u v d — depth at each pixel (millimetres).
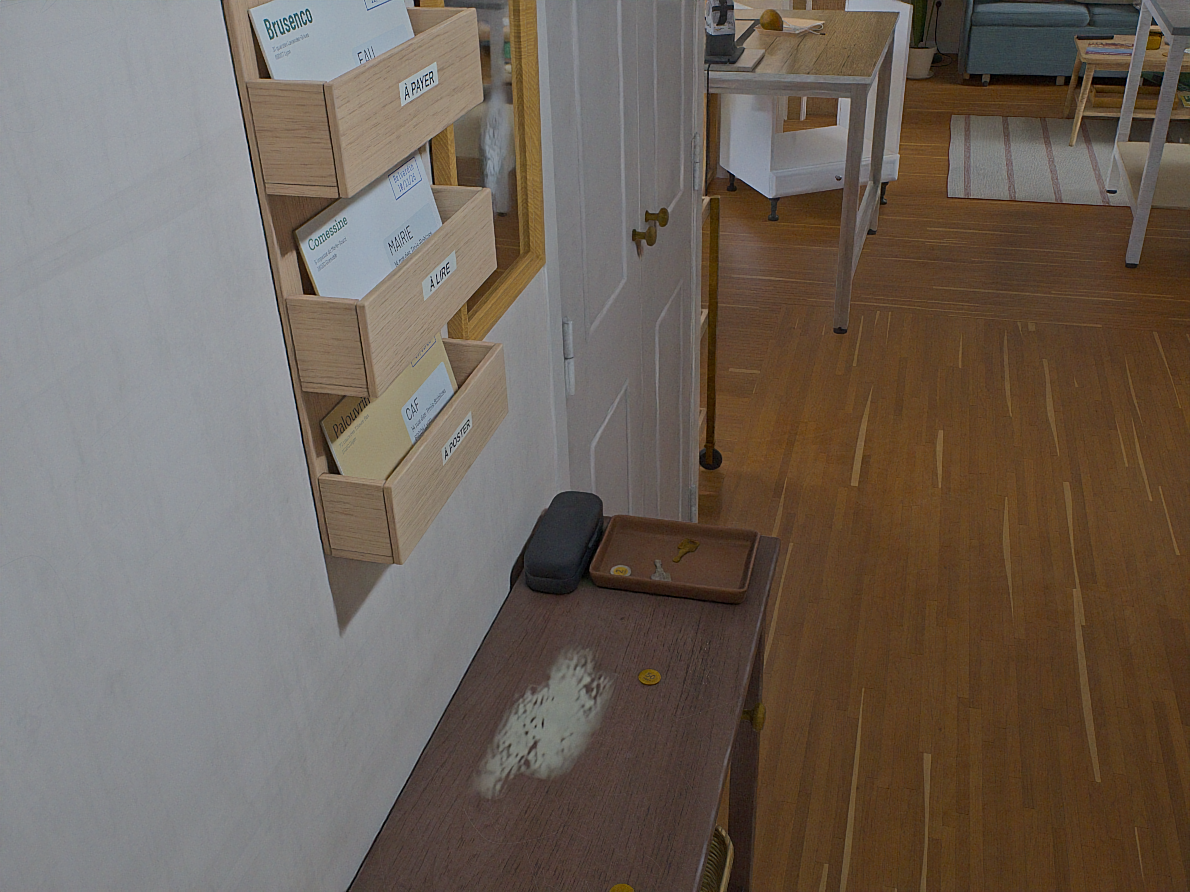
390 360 863
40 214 600
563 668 1281
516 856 1063
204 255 742
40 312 607
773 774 2269
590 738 1188
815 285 4344
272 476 854
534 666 1286
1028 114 6243
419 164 1010
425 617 1175
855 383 3660
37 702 637
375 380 844
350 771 1041
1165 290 4190
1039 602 2694
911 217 4937
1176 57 3986
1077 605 2680
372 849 1076
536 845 1073
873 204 4431
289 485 879
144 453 704
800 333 3990
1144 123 6005
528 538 1489
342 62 844
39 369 611
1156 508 3006
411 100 850
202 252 740
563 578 1379
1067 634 2594
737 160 5111
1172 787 2205
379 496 897
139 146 669
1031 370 3692
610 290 1765
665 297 2171
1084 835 2116
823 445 3339
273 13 767
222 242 760
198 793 803
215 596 797
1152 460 3206
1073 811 2164
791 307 4180
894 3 4769
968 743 2321
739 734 1606
